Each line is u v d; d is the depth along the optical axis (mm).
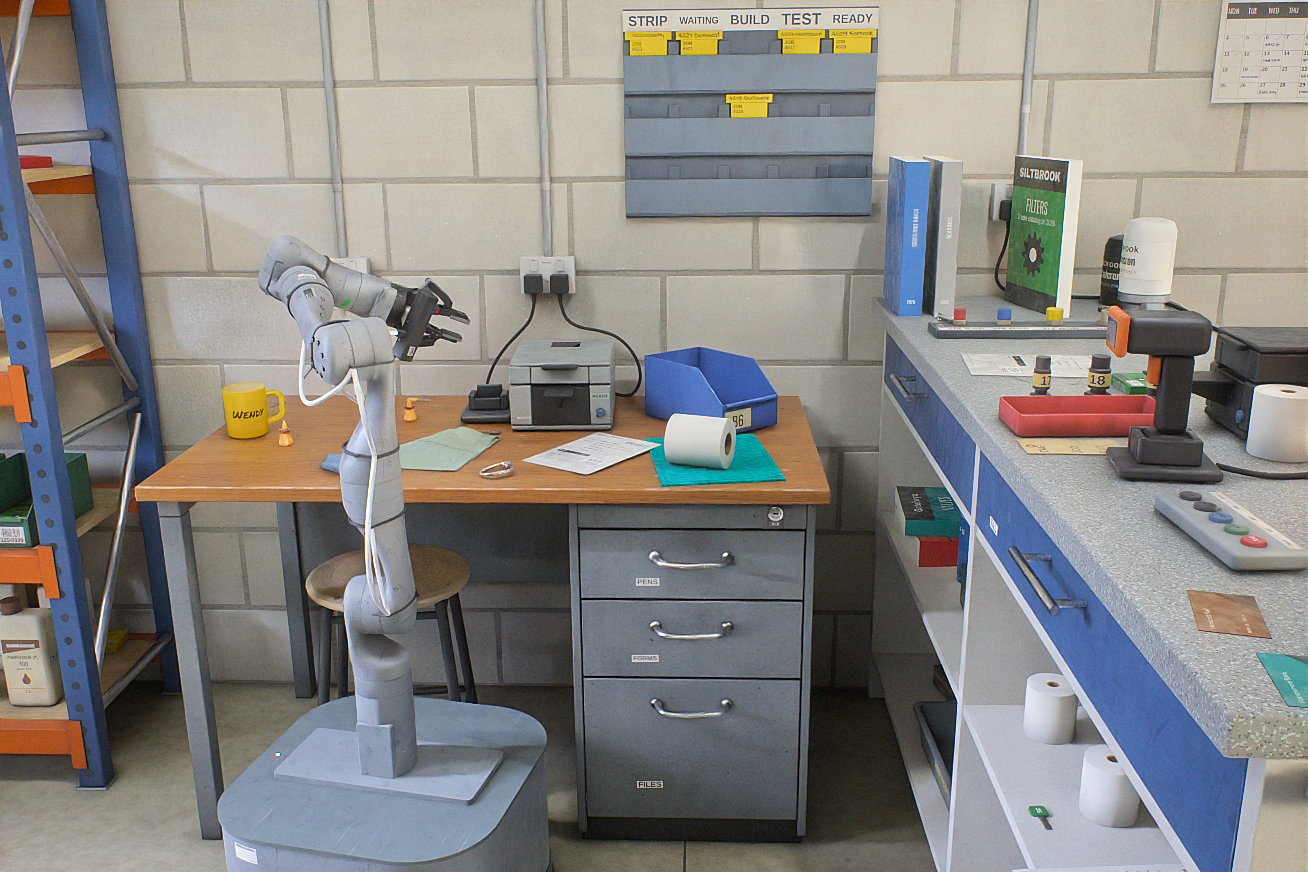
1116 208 2492
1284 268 2514
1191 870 977
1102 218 2499
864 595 2761
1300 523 1196
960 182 2238
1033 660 1787
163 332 2650
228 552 2796
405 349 2000
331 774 1934
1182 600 1019
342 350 1687
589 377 2324
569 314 2602
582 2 2420
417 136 2509
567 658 2837
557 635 2821
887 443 2614
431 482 2051
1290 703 845
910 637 2742
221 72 2488
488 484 2037
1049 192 2273
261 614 2838
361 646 1874
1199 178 2469
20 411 2222
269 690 2852
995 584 1755
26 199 2200
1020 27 2399
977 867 1891
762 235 2537
